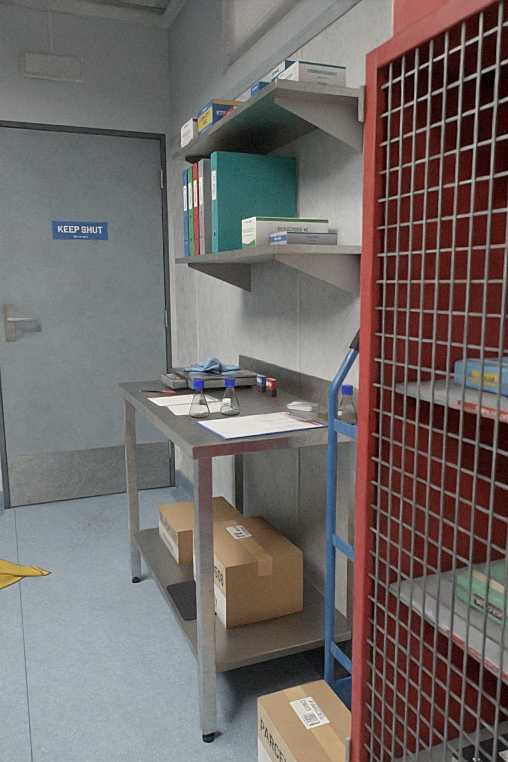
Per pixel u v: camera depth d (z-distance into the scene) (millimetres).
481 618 952
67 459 3588
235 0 2548
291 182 2092
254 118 1814
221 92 2730
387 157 895
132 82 3410
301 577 1949
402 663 1102
